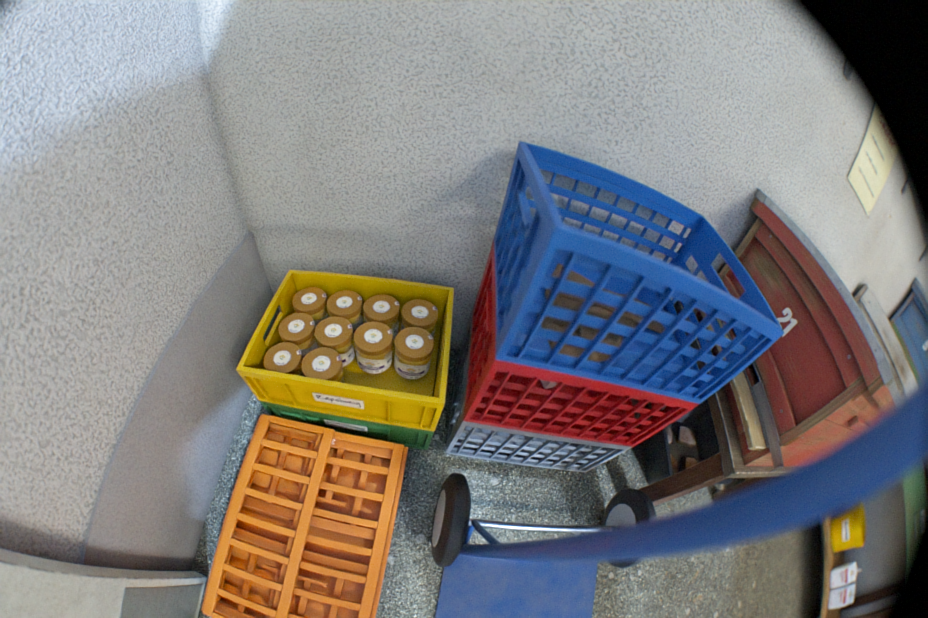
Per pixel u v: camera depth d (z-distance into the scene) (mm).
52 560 194
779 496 51
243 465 620
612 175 370
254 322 794
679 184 357
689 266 488
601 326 318
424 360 649
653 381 372
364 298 755
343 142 469
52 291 228
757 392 325
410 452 770
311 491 591
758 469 322
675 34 131
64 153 168
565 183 452
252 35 274
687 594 500
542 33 235
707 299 224
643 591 537
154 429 467
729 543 73
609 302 286
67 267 243
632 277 250
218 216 547
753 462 312
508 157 442
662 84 222
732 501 78
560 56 259
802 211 208
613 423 493
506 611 550
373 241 663
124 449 390
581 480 726
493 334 442
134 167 296
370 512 618
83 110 158
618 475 728
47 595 150
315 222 638
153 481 464
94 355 323
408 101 388
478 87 345
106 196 269
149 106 260
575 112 334
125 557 363
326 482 649
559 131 373
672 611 482
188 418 571
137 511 414
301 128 447
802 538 442
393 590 589
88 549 282
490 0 207
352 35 289
